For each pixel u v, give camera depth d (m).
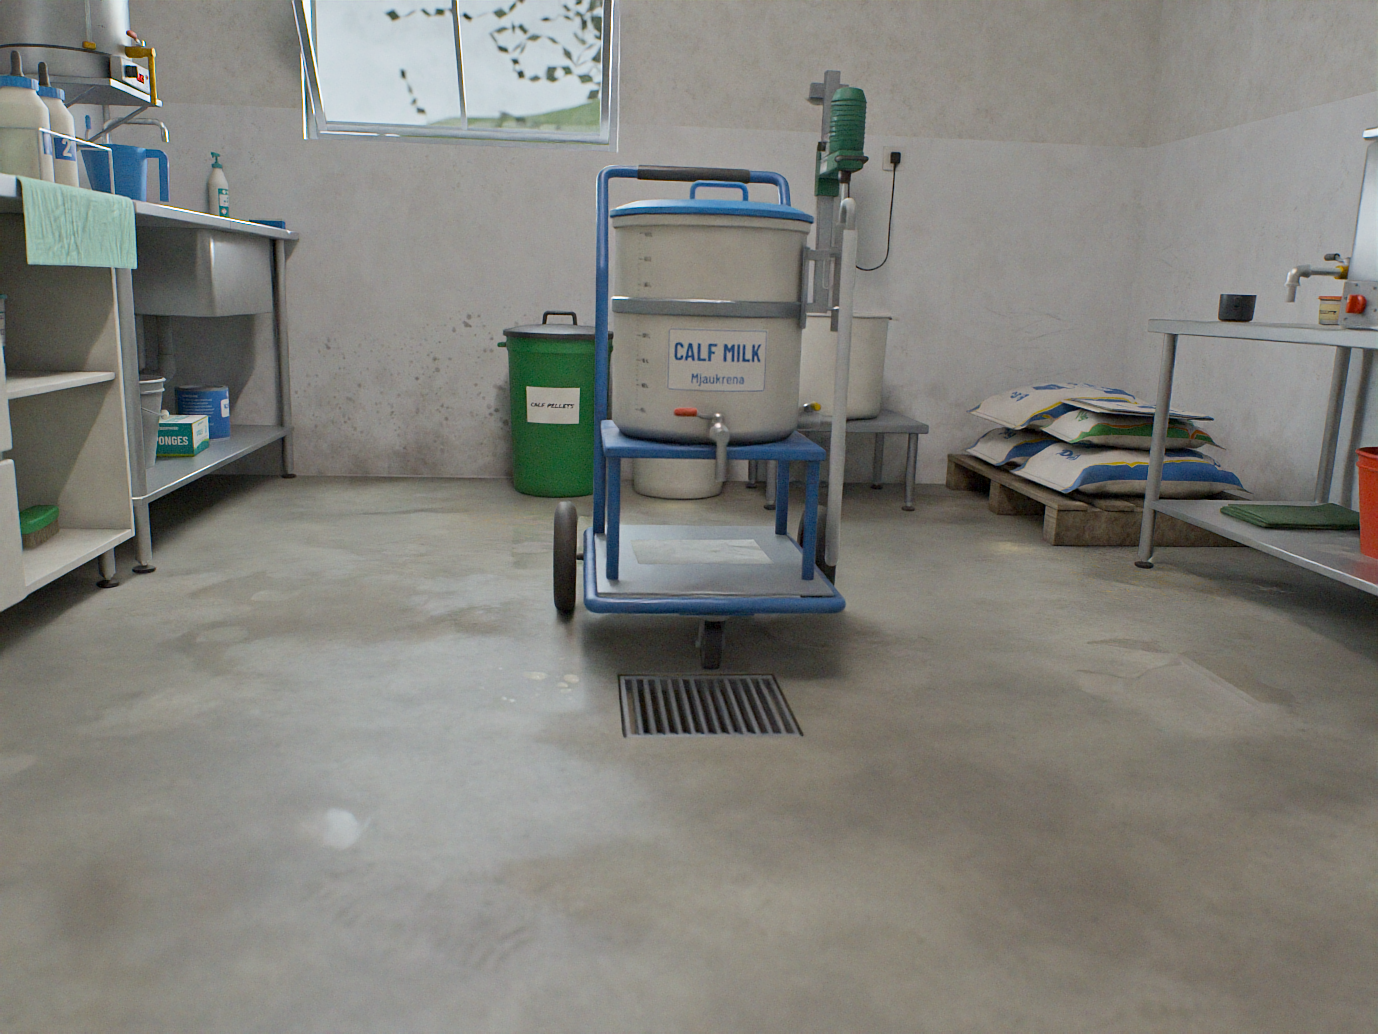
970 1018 1.097
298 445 4.008
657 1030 1.065
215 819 1.452
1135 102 4.048
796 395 2.145
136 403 2.566
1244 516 2.727
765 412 2.062
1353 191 2.989
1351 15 3.002
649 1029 1.066
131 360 2.542
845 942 1.219
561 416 3.671
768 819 1.500
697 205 1.946
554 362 3.625
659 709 1.914
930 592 2.687
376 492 3.746
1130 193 4.116
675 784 1.598
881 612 2.503
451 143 3.900
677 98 3.887
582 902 1.283
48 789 1.521
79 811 1.462
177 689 1.905
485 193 3.890
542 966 1.160
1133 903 1.317
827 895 1.314
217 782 1.559
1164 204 3.962
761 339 2.024
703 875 1.351
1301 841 1.483
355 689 1.931
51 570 2.159
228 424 3.579
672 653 2.175
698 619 2.406
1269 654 2.284
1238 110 3.519
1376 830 1.521
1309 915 1.302
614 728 1.795
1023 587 2.760
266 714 1.808
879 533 3.341
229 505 3.457
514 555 2.927
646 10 3.816
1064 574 2.906
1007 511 3.686
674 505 3.679
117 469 2.502
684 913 1.267
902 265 4.088
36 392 2.103
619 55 3.838
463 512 3.461
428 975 1.138
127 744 1.675
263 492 3.685
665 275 1.994
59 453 2.482
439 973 1.142
